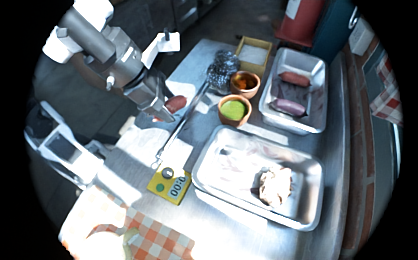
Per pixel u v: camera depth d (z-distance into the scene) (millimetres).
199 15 2338
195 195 371
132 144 435
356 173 293
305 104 505
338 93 427
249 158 415
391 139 225
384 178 213
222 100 435
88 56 233
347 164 303
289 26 604
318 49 595
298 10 538
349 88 428
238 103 454
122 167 403
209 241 324
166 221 343
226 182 385
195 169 336
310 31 596
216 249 317
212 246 319
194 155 420
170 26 1825
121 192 372
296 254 308
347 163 305
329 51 582
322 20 544
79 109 1625
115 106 1639
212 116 482
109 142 1244
